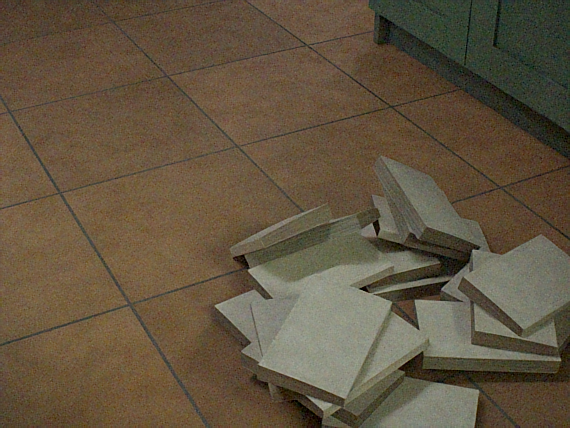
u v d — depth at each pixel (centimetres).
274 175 163.3
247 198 157.3
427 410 113.8
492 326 119.5
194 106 184.6
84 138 174.1
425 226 129.3
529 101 165.9
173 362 124.3
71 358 124.8
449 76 193.5
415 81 194.0
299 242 131.5
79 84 192.8
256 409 117.3
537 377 121.9
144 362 124.3
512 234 148.7
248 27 217.3
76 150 170.4
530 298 122.1
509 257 127.8
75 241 147.0
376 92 189.8
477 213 153.7
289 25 218.3
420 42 199.5
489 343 119.2
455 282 132.0
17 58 203.6
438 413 113.4
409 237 132.0
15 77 195.7
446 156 168.8
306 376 106.7
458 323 123.0
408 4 191.2
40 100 186.9
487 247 140.7
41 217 152.5
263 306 124.4
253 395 119.3
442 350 118.9
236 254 139.6
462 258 134.8
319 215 128.2
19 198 157.2
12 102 186.3
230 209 154.5
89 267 141.4
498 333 118.5
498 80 172.1
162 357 125.1
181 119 180.2
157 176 163.0
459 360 118.5
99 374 122.3
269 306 124.2
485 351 119.2
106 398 118.7
